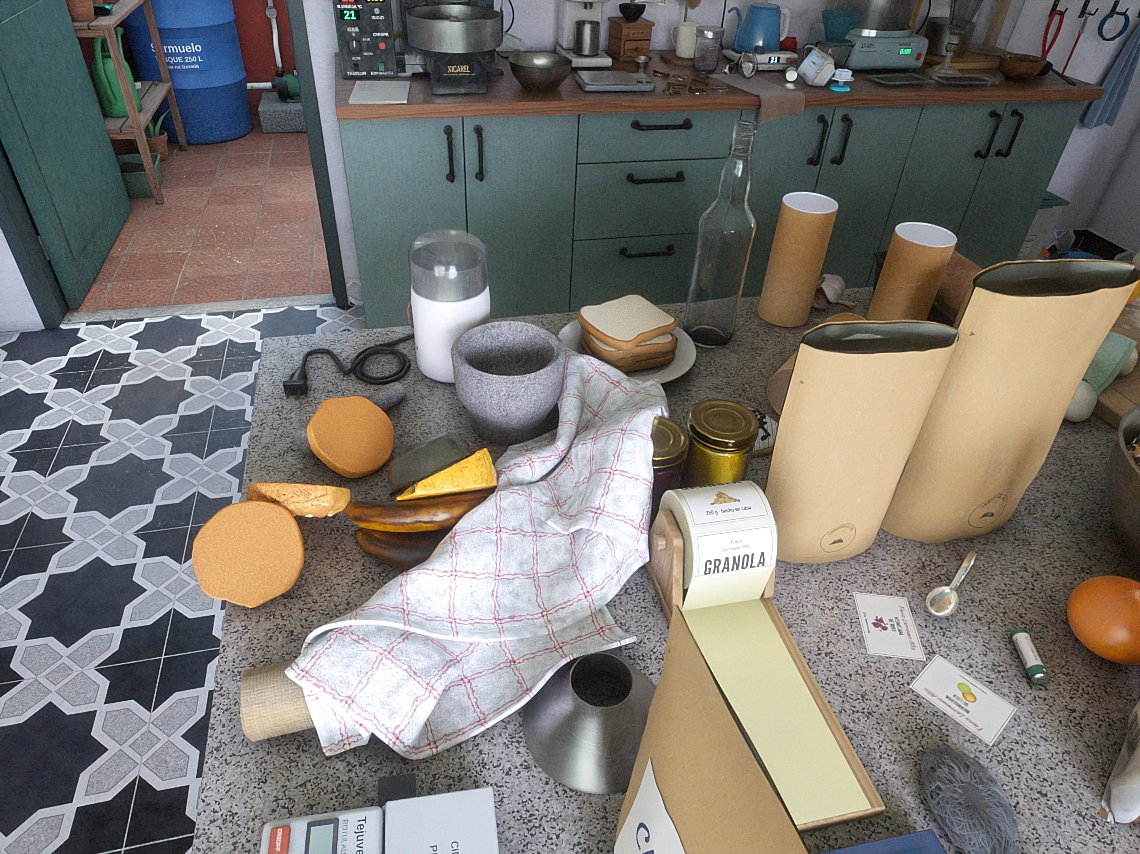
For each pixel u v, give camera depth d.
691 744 0.385
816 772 0.561
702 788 0.373
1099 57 3.045
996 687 0.640
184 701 1.575
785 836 0.319
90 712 1.548
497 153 2.138
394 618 0.606
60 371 2.498
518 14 2.451
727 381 0.994
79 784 1.431
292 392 0.928
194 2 3.918
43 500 2.023
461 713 0.597
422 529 0.705
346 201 2.684
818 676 0.642
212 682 1.613
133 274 3.056
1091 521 0.808
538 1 2.442
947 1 2.759
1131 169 3.337
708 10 2.582
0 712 1.540
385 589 0.633
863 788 0.554
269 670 0.576
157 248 3.251
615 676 0.634
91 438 2.234
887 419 0.652
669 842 0.388
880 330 0.650
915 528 0.765
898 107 2.345
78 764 1.461
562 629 0.664
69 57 2.983
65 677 1.608
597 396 0.899
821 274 2.665
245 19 4.489
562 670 0.617
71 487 2.066
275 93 4.727
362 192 2.115
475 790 0.509
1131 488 0.703
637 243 2.417
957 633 0.684
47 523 1.957
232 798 0.542
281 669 0.576
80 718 1.536
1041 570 0.749
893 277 0.982
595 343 0.962
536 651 0.646
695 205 2.384
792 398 0.644
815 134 2.334
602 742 0.558
